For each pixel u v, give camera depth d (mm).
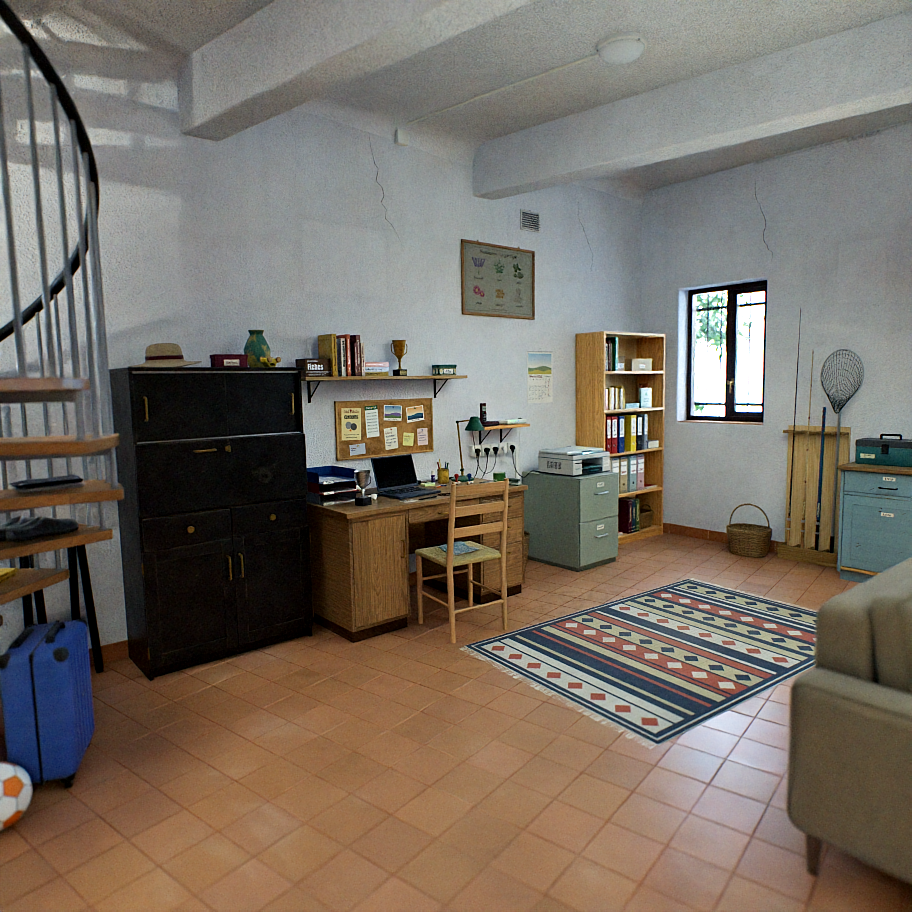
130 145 3513
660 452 6251
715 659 3481
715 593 4548
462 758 2615
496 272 5188
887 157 4757
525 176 4695
